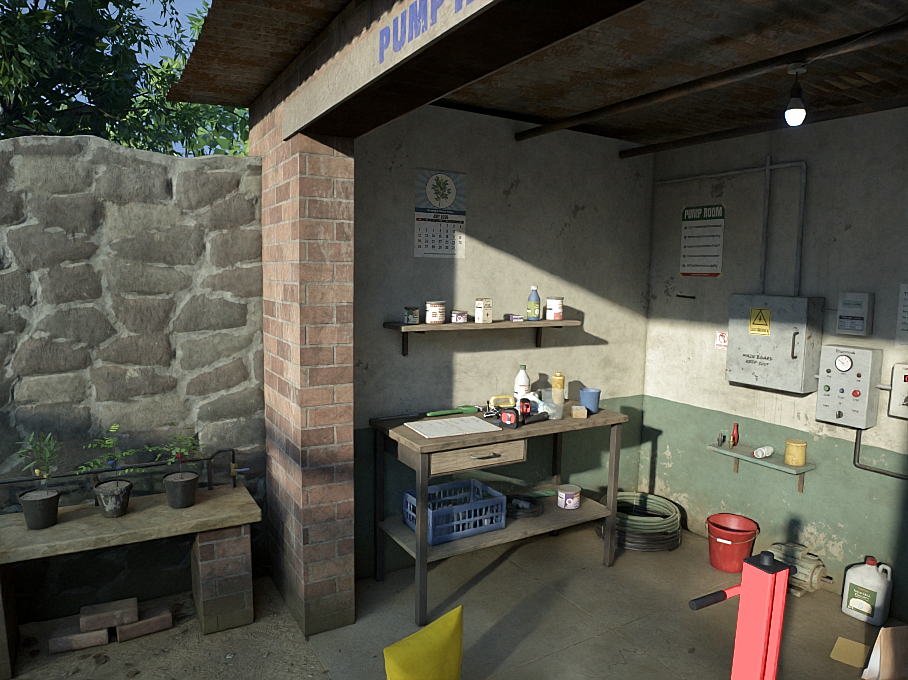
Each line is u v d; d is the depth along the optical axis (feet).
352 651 8.215
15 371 8.085
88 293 8.450
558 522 10.141
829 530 9.873
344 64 6.213
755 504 11.058
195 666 7.771
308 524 8.373
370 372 9.943
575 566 10.819
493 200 10.813
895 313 8.904
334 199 8.094
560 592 9.904
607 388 12.731
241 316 9.586
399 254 9.991
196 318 9.232
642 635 8.683
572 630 8.811
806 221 10.040
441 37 4.561
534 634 8.703
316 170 7.929
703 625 8.928
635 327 12.973
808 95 9.663
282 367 8.858
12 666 7.319
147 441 9.042
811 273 10.010
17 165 7.882
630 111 10.983
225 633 8.562
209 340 9.366
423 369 10.441
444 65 5.194
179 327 9.127
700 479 12.101
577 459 12.503
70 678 7.366
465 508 9.423
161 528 7.877
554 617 9.155
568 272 11.864
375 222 9.719
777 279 10.542
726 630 8.787
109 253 8.554
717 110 10.780
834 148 9.566
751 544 10.531
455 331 10.689
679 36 7.235
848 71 8.422
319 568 8.522
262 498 10.056
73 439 8.539
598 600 9.658
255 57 7.862
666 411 12.792
